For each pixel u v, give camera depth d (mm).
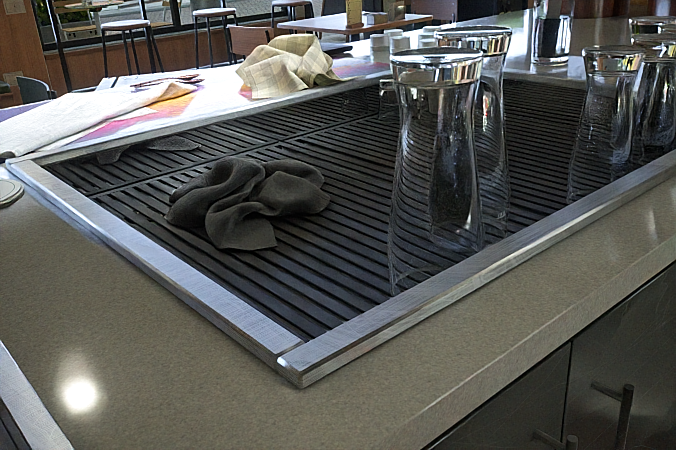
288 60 994
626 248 464
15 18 4654
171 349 380
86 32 7731
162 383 351
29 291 457
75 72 5032
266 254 597
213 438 310
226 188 675
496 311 398
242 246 610
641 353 597
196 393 342
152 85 1094
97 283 462
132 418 326
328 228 645
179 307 424
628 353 575
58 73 4952
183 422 321
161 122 870
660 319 605
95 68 5124
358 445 300
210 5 7850
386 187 738
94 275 473
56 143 798
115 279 466
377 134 936
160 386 349
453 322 389
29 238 543
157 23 7268
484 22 1629
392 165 807
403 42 1267
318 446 301
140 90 1077
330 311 504
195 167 845
